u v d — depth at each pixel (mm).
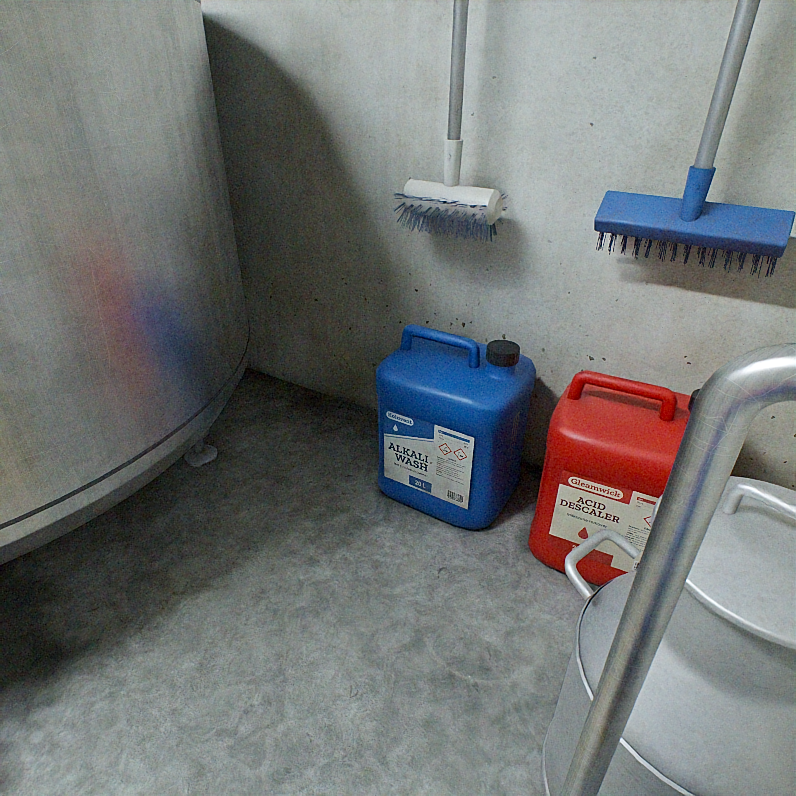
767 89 821
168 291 837
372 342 1449
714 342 1017
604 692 325
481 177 1102
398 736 824
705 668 508
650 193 962
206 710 855
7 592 1038
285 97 1251
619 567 1002
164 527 1181
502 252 1151
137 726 834
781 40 789
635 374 1122
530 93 988
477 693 880
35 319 670
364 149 1208
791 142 834
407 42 1058
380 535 1165
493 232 1141
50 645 947
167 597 1031
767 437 1045
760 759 491
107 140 689
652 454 878
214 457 1373
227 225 1034
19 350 668
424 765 791
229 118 1359
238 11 1214
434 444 1098
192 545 1139
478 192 1025
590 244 1052
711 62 840
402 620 992
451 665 920
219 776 778
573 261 1083
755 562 477
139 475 871
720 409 215
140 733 826
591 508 969
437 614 1003
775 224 831
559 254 1091
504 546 1141
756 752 492
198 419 964
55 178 643
